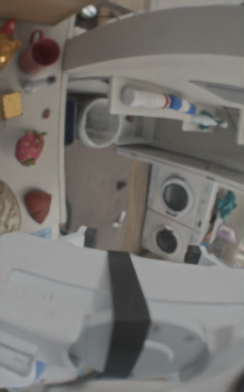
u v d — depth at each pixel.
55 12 0.326
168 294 0.100
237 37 0.201
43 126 0.544
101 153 1.949
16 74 0.417
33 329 0.067
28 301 0.079
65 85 0.538
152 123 2.028
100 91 1.211
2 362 0.054
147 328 0.066
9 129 0.472
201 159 1.820
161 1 1.425
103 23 0.585
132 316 0.067
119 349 0.067
